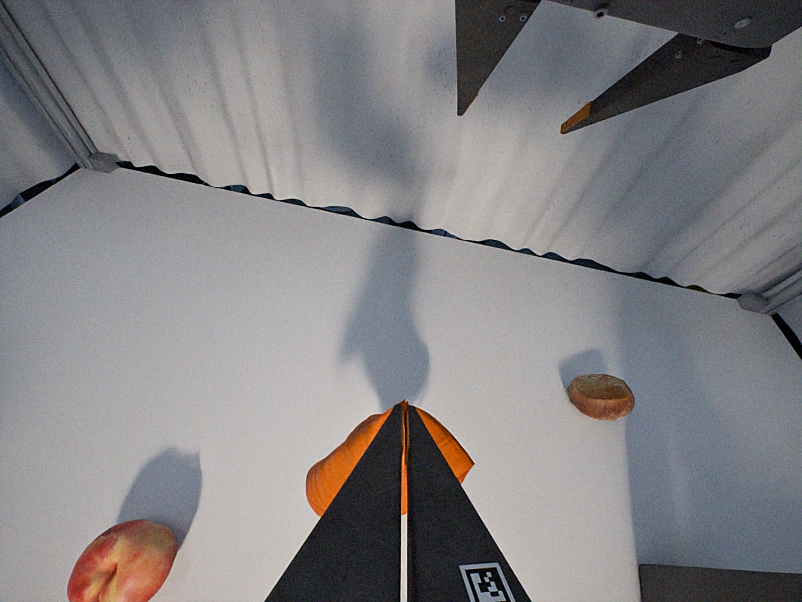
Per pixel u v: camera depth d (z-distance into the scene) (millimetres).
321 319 656
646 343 735
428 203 813
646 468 558
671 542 493
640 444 583
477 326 699
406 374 606
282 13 566
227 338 602
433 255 820
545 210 786
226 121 752
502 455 539
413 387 592
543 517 490
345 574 93
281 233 794
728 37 155
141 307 617
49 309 589
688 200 699
